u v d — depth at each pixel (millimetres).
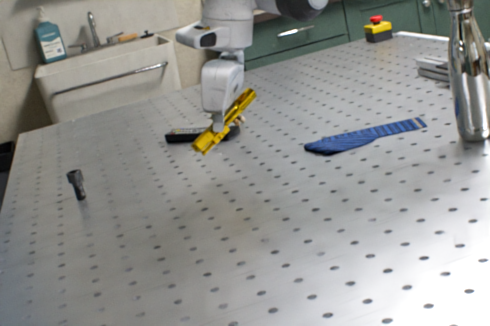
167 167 1520
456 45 1187
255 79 2236
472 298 767
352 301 818
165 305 916
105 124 2107
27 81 3453
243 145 1547
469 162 1146
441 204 1016
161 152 1651
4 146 3435
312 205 1125
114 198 1399
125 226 1232
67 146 1942
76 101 2988
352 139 1391
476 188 1041
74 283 1050
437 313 755
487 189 1029
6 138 3488
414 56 2015
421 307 773
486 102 1201
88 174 1614
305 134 1517
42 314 975
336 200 1122
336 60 2226
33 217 1410
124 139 1864
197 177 1404
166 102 2213
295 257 962
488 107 1204
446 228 940
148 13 3518
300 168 1311
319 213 1088
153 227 1196
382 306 793
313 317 805
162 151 1657
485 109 1203
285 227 1067
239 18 1176
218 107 1164
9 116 3469
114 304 953
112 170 1600
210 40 1170
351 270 890
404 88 1696
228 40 1181
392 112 1524
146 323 882
